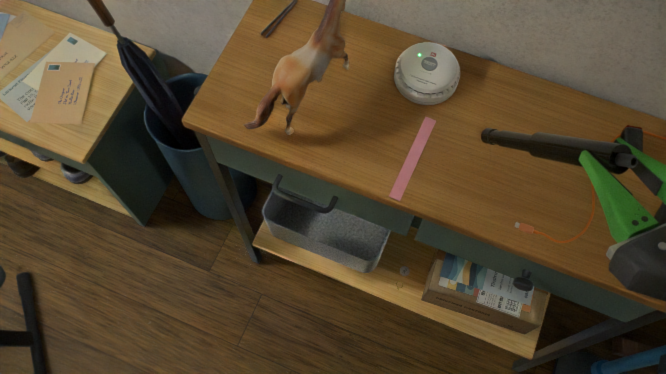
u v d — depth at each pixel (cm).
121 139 141.3
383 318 161.2
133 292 163.5
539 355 135.6
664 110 95.1
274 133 92.3
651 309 86.3
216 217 169.9
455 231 89.9
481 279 135.2
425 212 87.4
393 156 90.9
